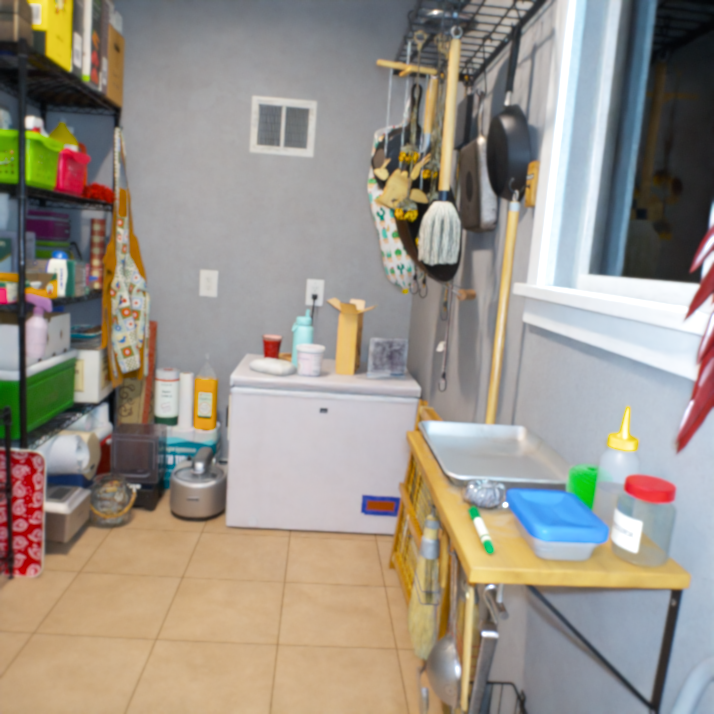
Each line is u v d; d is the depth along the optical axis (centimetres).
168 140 303.0
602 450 101.3
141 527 262.8
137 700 162.8
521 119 142.9
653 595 83.3
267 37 297.8
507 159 144.4
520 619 133.2
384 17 299.1
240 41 297.4
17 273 214.6
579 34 125.1
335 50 300.4
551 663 115.2
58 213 262.6
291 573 235.2
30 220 256.9
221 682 172.6
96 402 282.1
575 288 131.0
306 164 308.4
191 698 165.3
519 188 147.8
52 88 257.0
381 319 322.9
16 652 177.2
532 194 138.6
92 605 203.8
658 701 79.3
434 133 159.3
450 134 153.0
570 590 109.5
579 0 124.0
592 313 105.1
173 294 315.1
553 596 116.7
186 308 316.6
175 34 295.2
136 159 303.6
